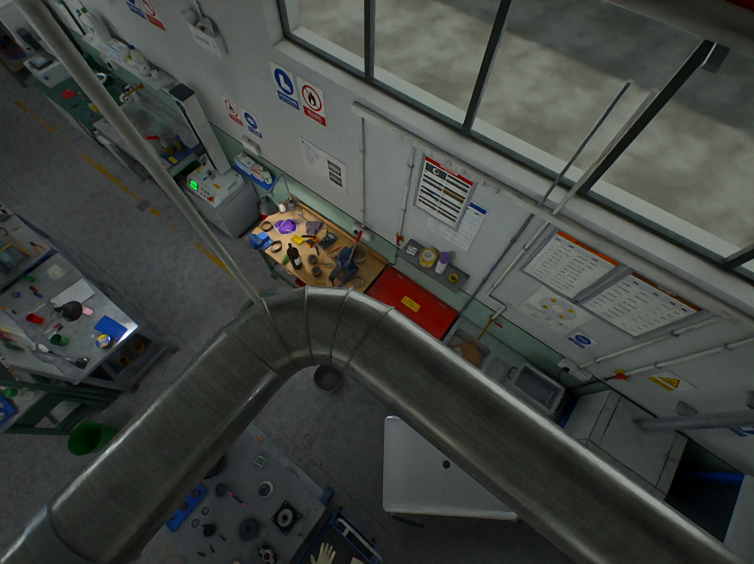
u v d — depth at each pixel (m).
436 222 2.207
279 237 3.237
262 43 2.025
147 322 3.651
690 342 1.663
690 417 1.887
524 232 1.802
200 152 3.318
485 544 2.989
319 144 2.415
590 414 2.359
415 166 1.955
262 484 2.384
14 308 3.048
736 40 0.729
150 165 0.503
